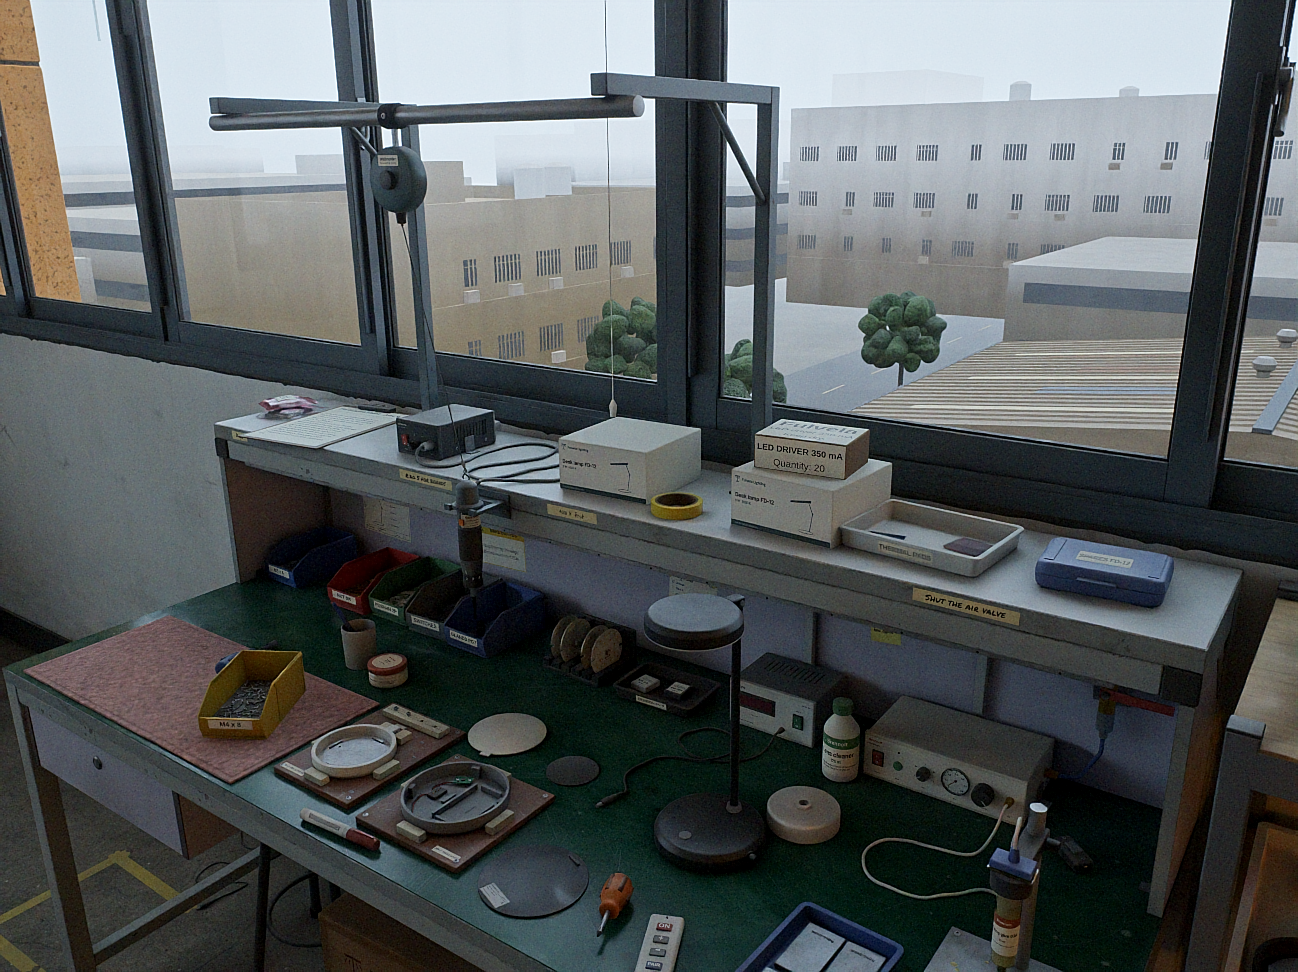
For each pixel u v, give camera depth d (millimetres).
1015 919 1078
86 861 2622
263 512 2307
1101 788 1522
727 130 1456
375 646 1911
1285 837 1353
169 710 1761
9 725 3255
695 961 1209
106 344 2945
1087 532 1497
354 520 2392
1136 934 1242
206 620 2111
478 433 1975
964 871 1354
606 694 1805
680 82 1336
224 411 2685
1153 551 1451
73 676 1880
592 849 1405
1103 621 1232
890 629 1387
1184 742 1200
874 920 1270
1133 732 1475
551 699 1791
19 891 2518
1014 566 1397
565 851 1397
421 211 2008
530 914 1282
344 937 1966
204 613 2143
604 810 1488
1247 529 1378
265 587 2268
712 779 1558
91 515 3250
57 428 3237
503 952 1243
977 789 1442
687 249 1772
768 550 1466
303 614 2133
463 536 1712
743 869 1362
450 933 1300
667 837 1386
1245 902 1227
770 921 1270
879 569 1392
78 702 1799
